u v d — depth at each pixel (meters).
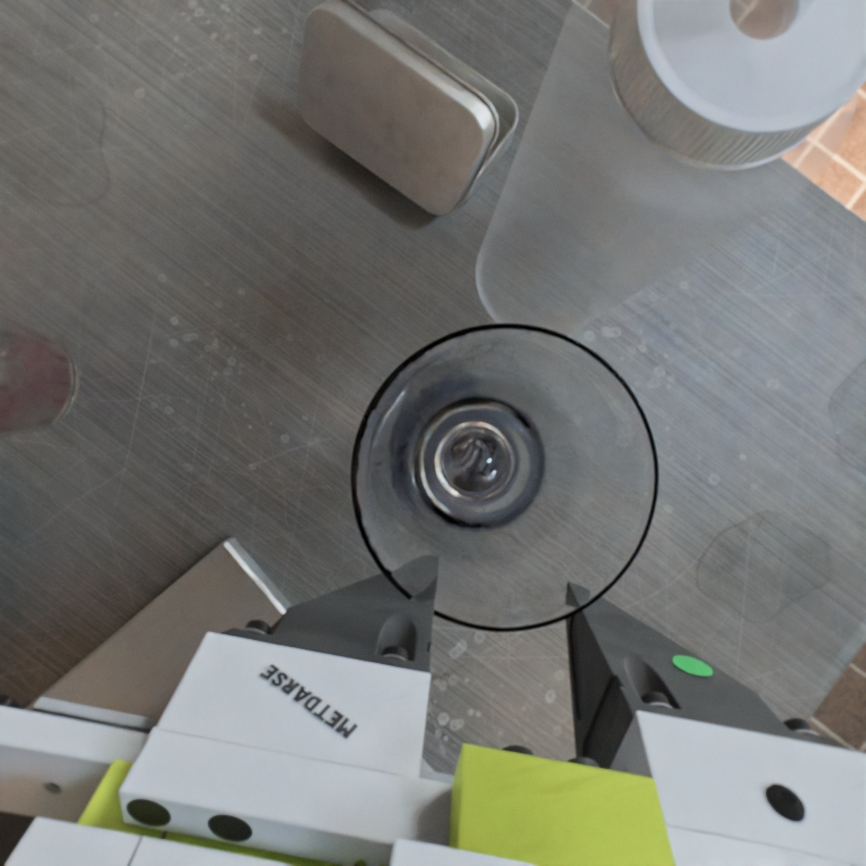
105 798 0.094
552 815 0.082
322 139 0.322
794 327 0.324
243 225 0.321
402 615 0.138
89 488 0.318
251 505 0.319
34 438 0.318
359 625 0.130
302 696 0.104
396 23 0.308
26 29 0.321
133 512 0.318
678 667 0.135
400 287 0.322
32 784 0.105
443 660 0.319
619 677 0.126
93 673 0.300
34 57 0.321
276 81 0.322
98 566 0.318
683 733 0.109
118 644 0.301
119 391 0.319
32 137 0.320
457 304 0.322
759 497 0.322
